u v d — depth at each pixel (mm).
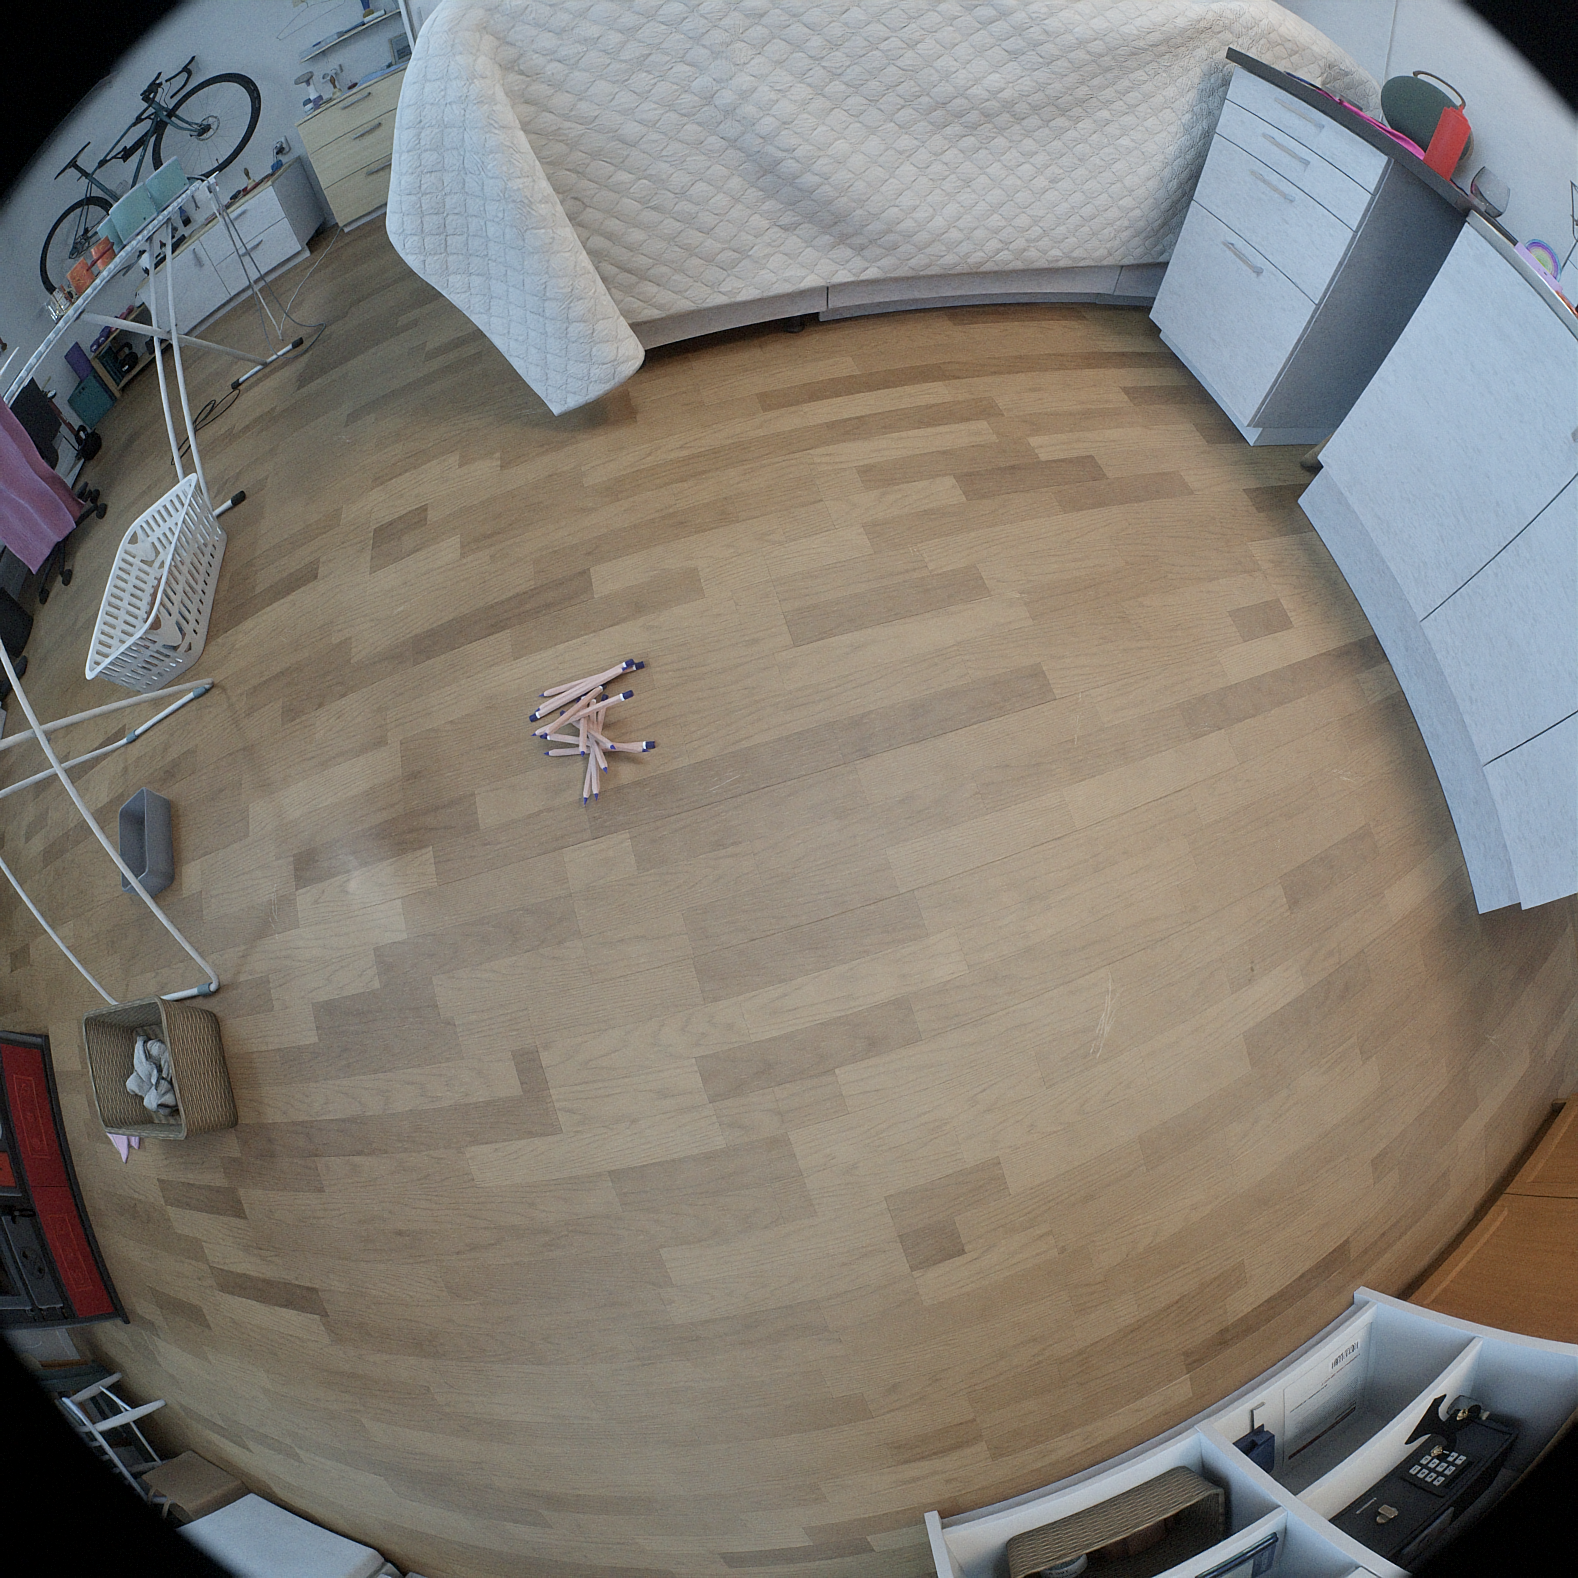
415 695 1022
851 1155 808
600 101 606
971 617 1059
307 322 1534
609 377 1050
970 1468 605
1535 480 501
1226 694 1021
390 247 1681
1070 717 1005
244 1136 753
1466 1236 609
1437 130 256
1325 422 1162
